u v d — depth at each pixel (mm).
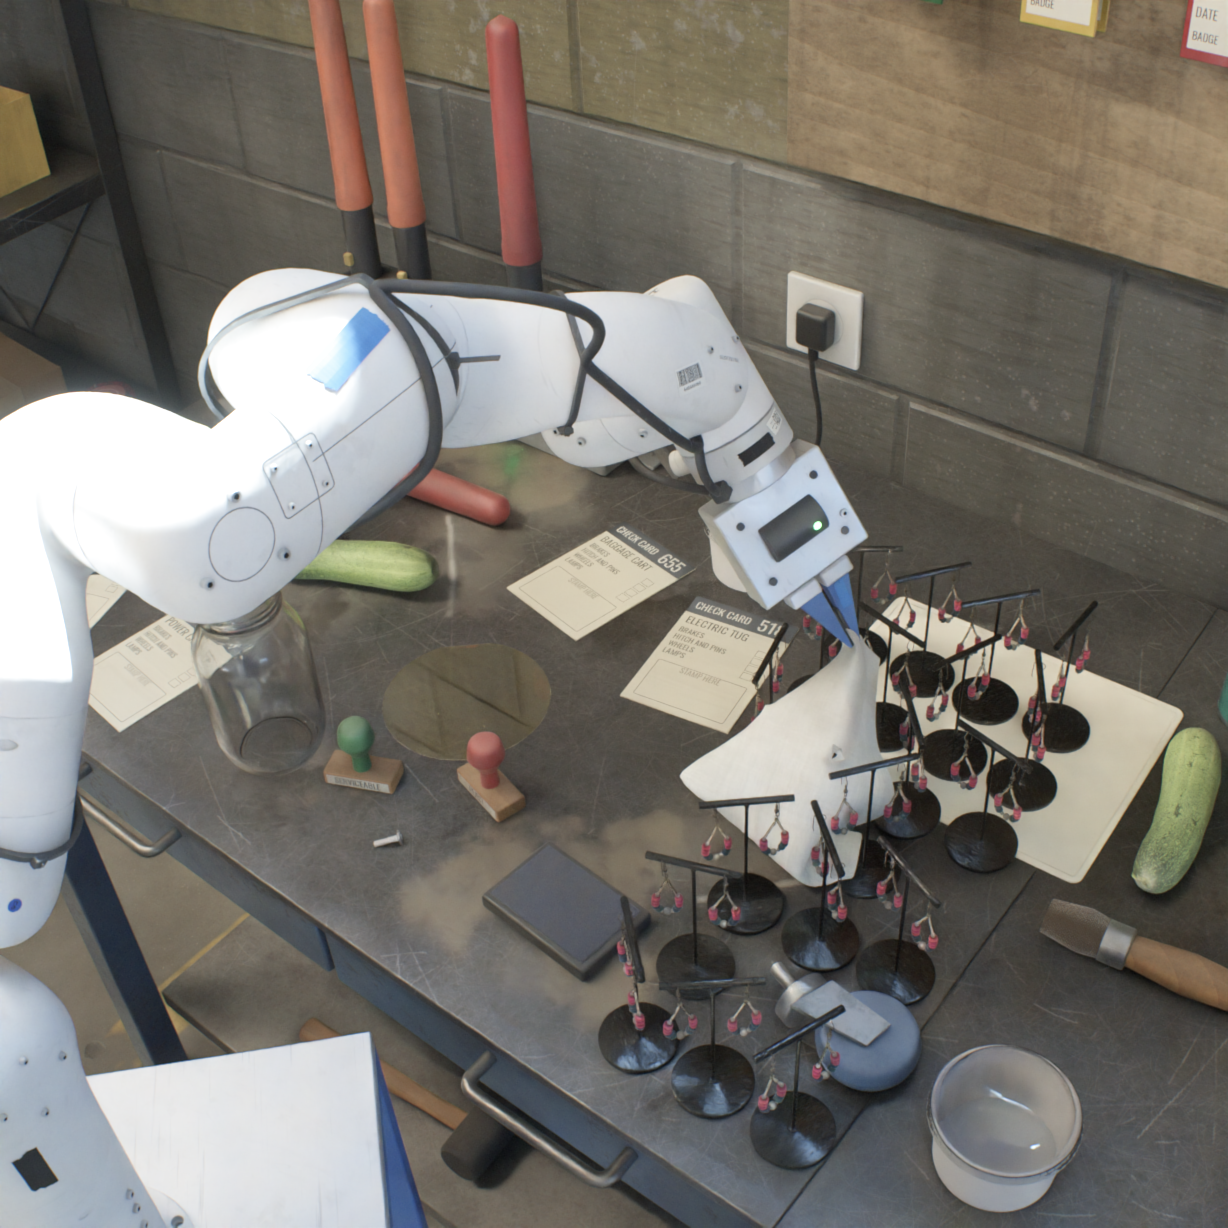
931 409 1460
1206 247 1158
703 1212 1065
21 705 669
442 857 1183
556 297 710
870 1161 962
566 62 1510
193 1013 1917
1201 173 1127
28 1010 717
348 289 704
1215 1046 1009
